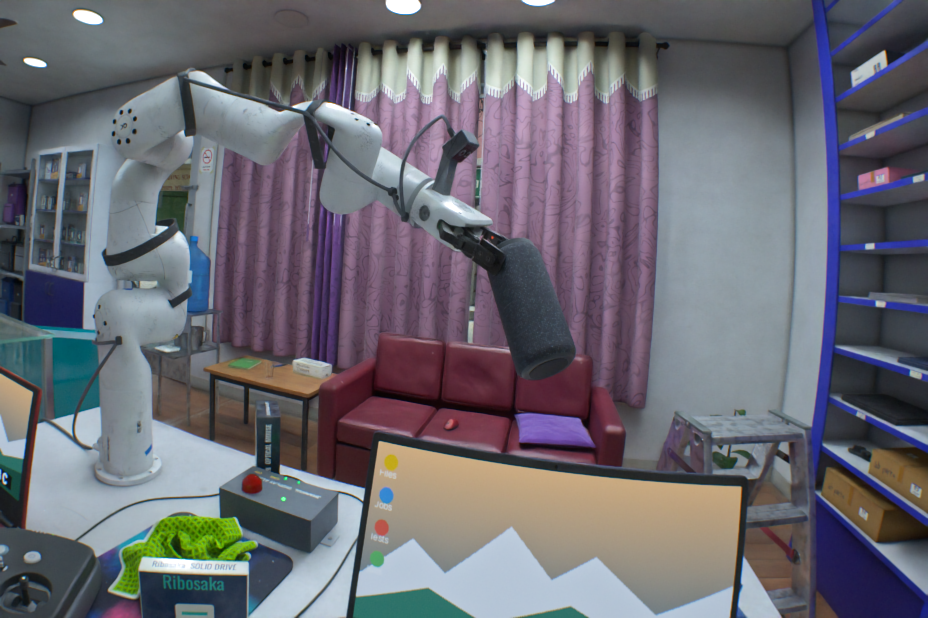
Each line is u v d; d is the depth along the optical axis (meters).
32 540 0.380
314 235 3.078
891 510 1.010
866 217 1.488
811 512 1.006
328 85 3.148
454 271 2.744
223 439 2.652
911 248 1.086
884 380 1.376
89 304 3.587
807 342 2.060
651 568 0.316
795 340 2.194
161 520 0.540
